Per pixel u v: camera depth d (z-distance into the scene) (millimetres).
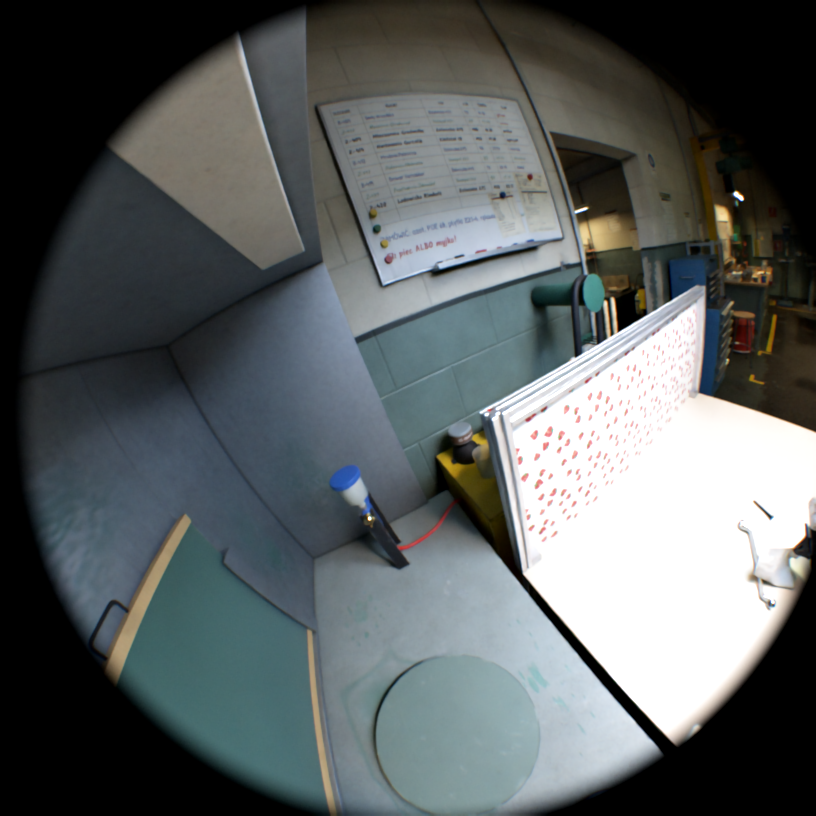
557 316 1174
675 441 852
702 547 474
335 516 873
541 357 1207
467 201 842
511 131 784
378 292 859
